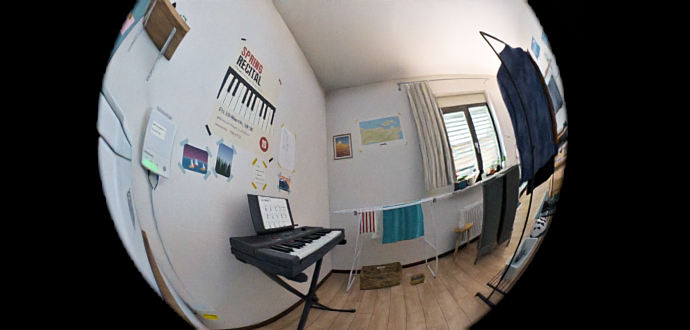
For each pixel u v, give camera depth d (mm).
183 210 316
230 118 685
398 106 2082
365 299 749
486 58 1369
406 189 1680
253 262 331
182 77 381
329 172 2035
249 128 822
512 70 264
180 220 278
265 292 489
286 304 557
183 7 202
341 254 1585
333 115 2321
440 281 597
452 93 1932
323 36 1579
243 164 735
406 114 2008
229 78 682
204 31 447
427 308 260
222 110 634
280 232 657
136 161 116
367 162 1943
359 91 2346
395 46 1680
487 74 1698
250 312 242
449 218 1343
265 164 914
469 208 1179
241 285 380
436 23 1216
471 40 1216
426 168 1504
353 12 1285
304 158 1463
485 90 1670
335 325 353
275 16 1158
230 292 274
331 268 1513
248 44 826
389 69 2067
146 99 184
